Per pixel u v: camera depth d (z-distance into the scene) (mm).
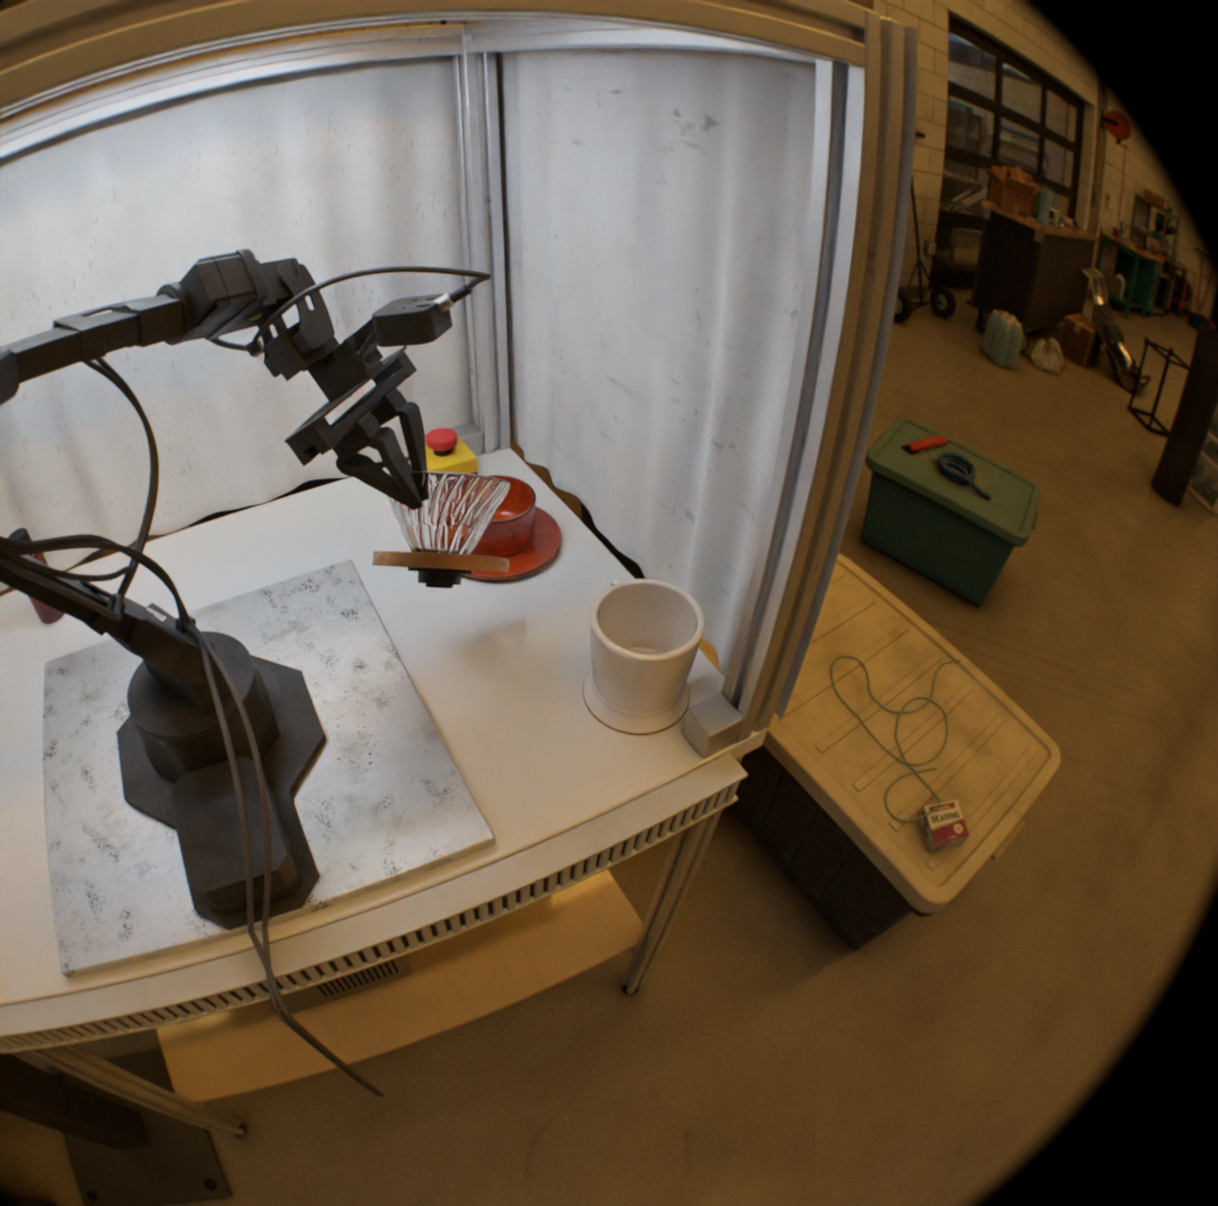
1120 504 2330
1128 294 4956
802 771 1111
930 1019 1019
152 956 475
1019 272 3279
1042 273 3229
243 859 489
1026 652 1738
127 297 719
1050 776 1005
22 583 398
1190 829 1132
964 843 950
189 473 896
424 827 571
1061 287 3534
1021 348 3621
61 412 761
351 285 845
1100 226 4837
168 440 851
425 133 755
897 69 274
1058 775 1398
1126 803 1273
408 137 753
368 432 543
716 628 712
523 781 617
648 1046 1093
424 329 485
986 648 1769
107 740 638
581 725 661
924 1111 865
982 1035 953
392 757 626
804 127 380
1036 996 976
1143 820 1215
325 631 749
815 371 423
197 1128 936
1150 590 1889
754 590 548
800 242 431
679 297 590
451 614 780
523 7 205
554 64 603
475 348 943
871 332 390
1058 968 1006
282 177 725
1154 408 2854
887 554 2097
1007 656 1736
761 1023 1097
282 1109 1000
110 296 708
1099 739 1452
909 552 2021
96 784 597
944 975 1087
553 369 857
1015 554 2088
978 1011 999
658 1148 928
